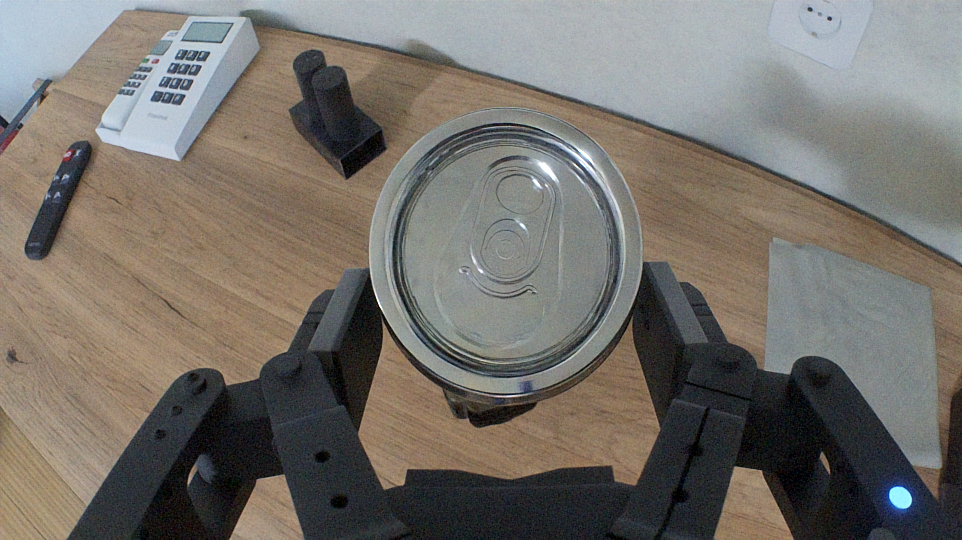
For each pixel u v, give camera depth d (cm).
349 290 13.1
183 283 50.4
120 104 58.9
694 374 9.8
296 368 10.2
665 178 53.5
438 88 60.7
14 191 59.3
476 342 12.7
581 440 42.1
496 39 58.9
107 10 83.8
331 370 11.2
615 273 12.6
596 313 12.7
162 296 49.8
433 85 61.0
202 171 57.1
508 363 12.8
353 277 13.7
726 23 45.1
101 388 45.3
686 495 6.9
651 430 42.1
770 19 41.5
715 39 47.0
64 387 45.3
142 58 69.3
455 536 7.3
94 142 61.6
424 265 12.9
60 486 111.6
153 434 8.7
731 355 9.9
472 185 13.1
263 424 10.0
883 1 34.6
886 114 42.4
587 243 12.8
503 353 12.6
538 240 12.7
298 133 58.7
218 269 50.9
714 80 50.6
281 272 50.4
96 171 59.0
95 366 46.4
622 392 43.8
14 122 106.7
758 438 9.8
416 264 12.9
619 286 12.3
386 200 12.7
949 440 38.0
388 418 43.6
